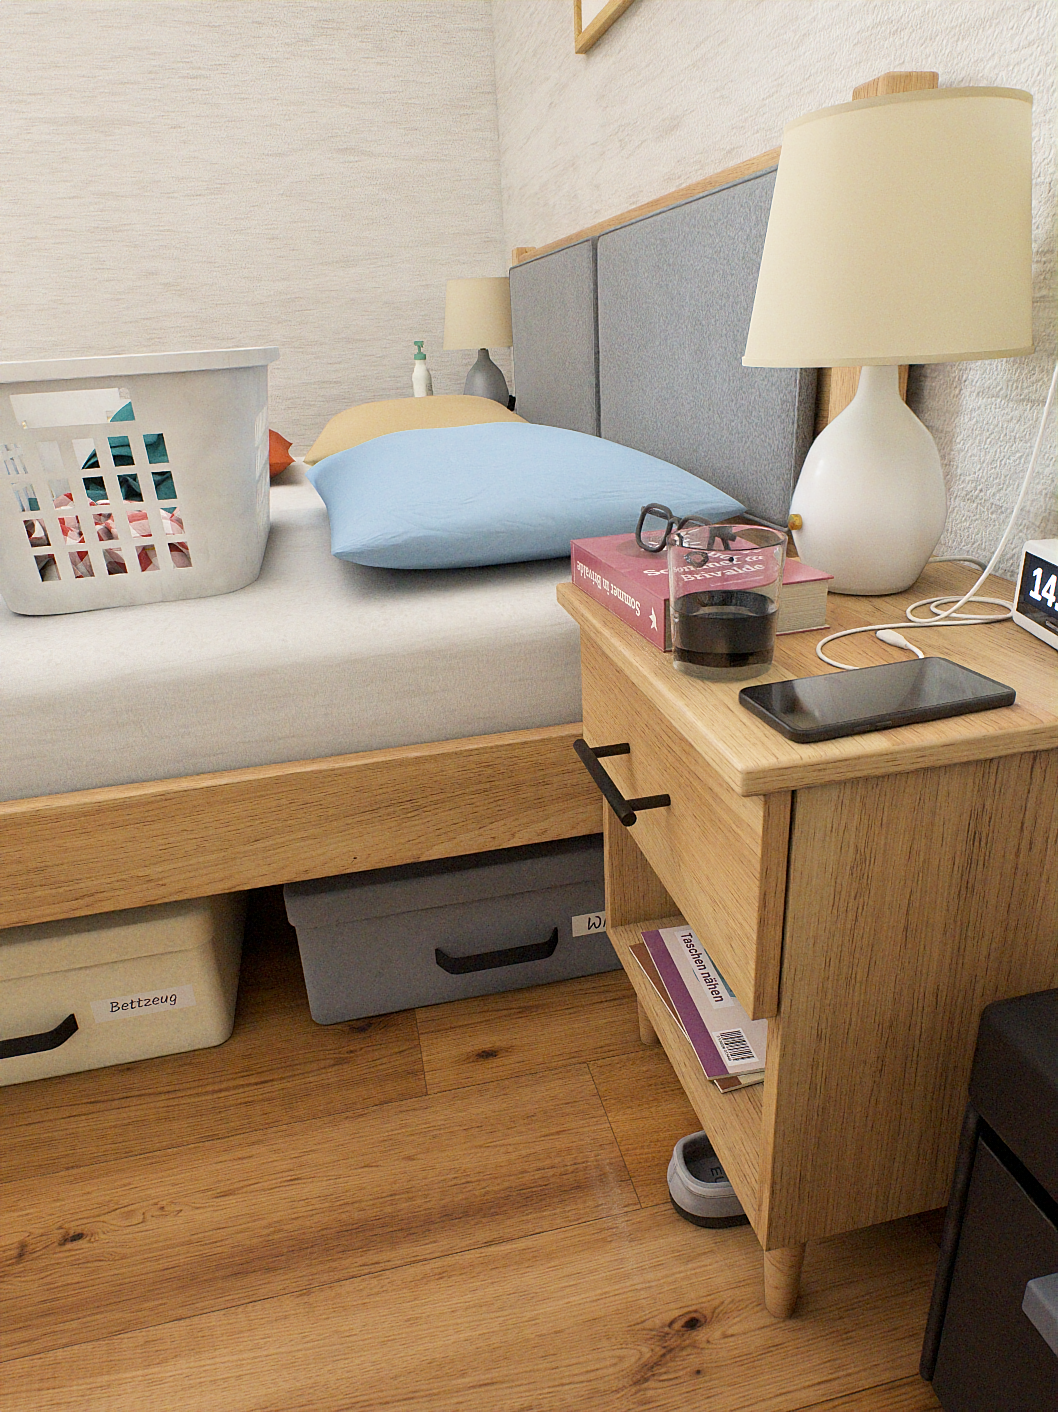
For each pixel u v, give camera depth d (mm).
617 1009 1093
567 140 1954
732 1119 754
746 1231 819
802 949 562
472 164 2599
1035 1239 536
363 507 985
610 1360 723
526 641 943
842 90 974
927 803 540
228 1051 1063
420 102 2516
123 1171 914
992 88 599
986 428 828
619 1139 919
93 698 869
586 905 1108
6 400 878
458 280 2352
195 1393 716
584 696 897
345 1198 872
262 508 1190
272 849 933
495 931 1093
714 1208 810
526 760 958
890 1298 756
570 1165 893
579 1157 901
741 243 1020
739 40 1176
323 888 1031
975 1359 614
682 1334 738
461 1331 750
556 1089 983
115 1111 987
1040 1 709
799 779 501
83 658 878
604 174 1751
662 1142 912
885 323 638
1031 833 567
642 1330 743
